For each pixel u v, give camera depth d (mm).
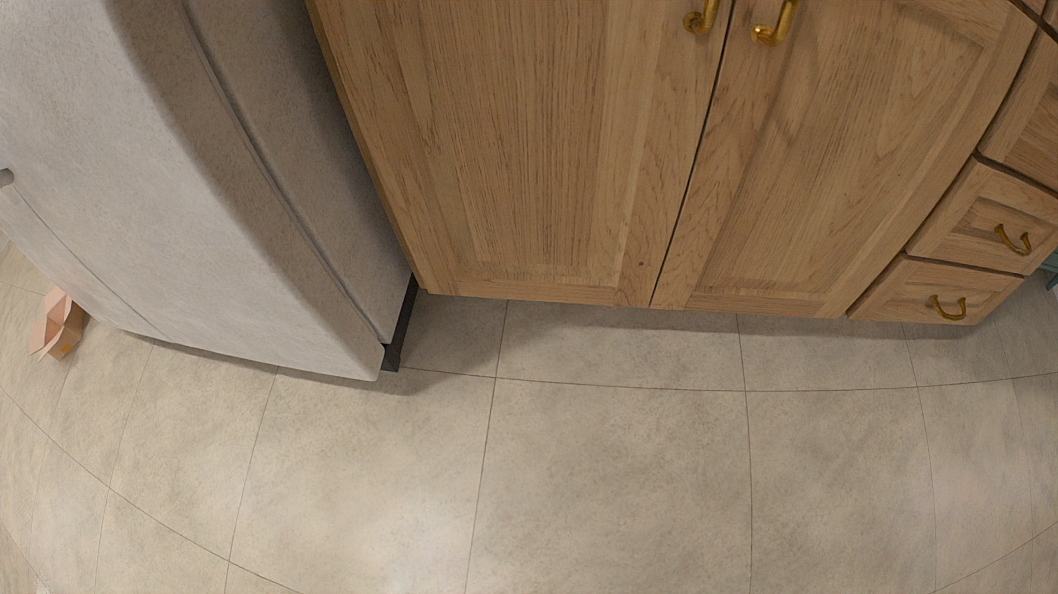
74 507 546
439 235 577
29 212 334
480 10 312
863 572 492
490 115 407
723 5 277
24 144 219
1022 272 436
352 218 540
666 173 443
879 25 246
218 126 279
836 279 563
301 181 416
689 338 778
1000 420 577
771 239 506
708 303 648
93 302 606
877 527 533
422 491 647
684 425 688
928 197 384
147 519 573
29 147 225
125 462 638
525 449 683
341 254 519
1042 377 598
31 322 872
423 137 444
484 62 356
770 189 438
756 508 595
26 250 453
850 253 506
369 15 315
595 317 813
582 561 576
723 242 533
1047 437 504
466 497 641
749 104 352
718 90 347
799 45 294
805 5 261
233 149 303
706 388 722
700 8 284
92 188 288
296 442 692
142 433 682
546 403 726
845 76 300
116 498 585
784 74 323
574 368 759
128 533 545
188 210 312
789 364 732
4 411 655
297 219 434
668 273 594
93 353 798
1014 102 230
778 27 248
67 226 357
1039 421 537
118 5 143
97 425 681
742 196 461
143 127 226
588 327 802
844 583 490
